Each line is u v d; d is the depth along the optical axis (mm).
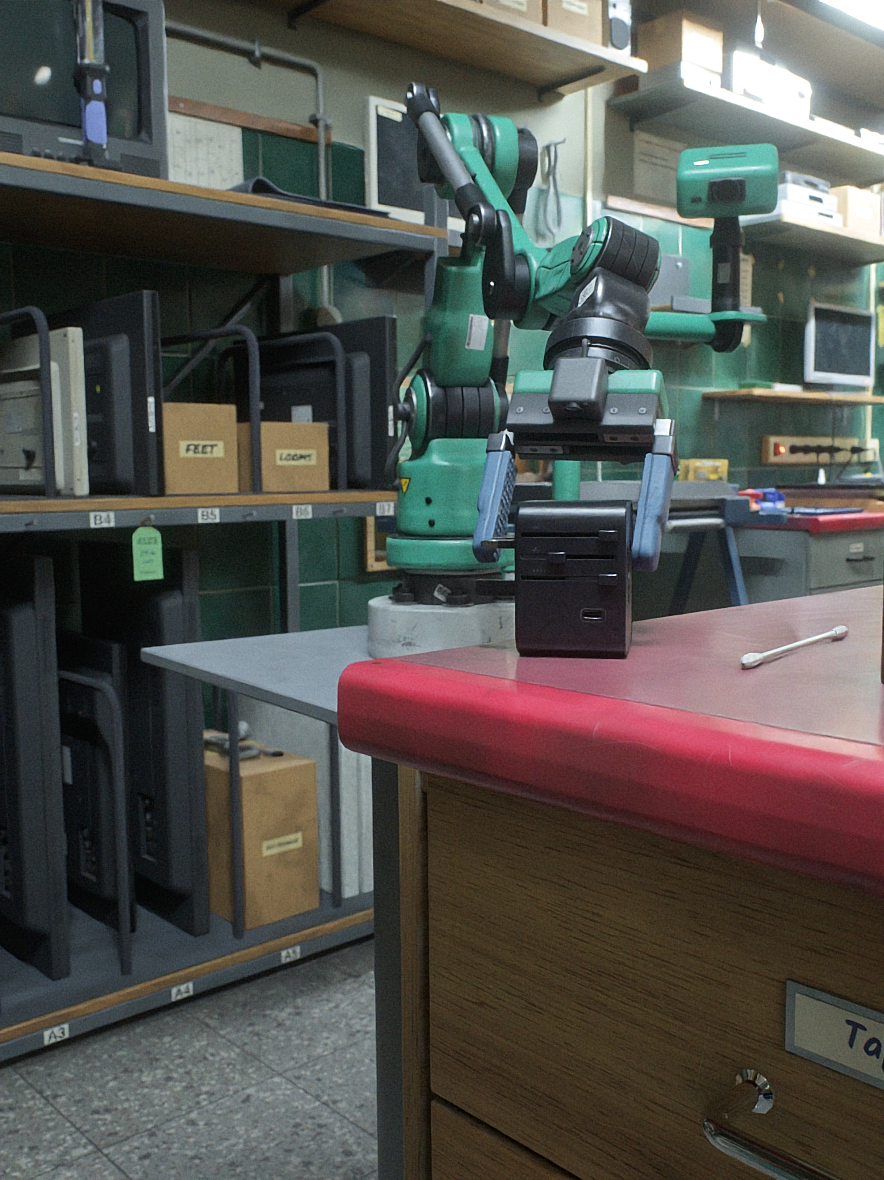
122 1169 1583
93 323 2042
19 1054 1856
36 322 1861
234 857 2166
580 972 481
